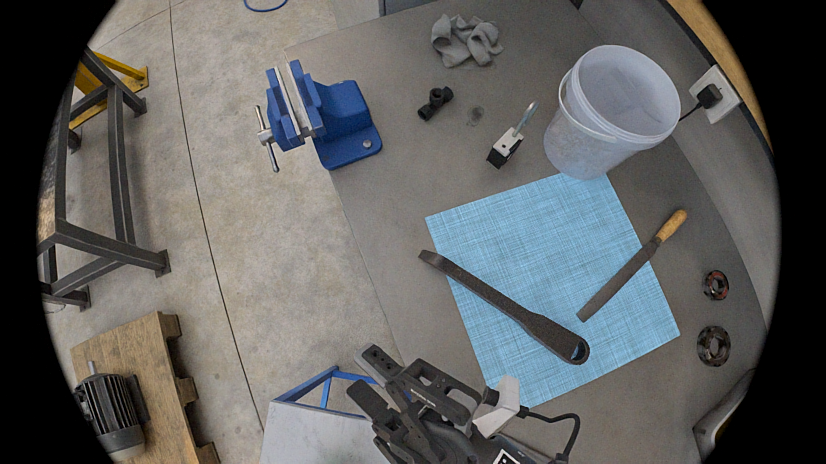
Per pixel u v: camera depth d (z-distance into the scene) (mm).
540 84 703
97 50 1843
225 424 1264
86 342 1207
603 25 875
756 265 681
